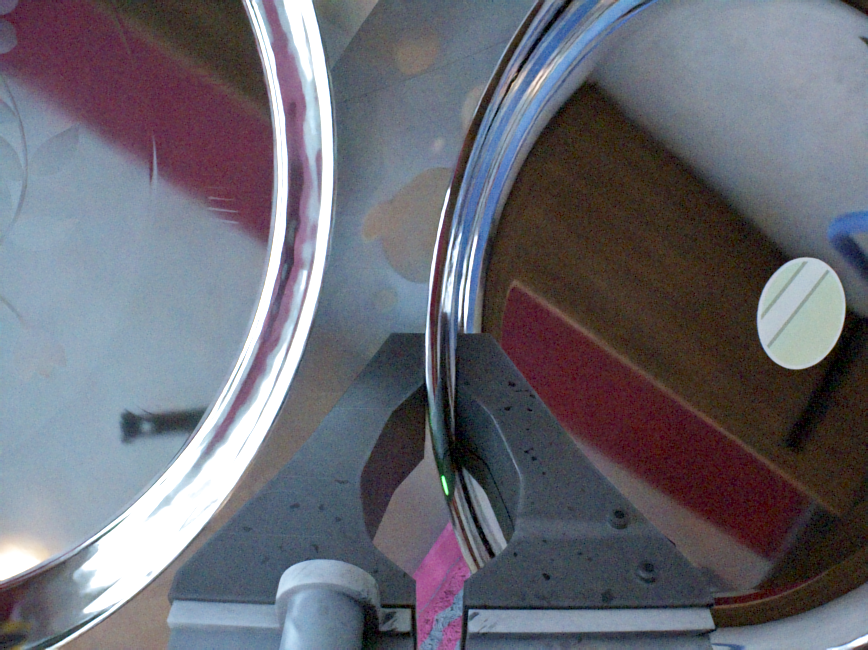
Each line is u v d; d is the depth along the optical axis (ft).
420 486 0.675
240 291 0.604
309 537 0.381
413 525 0.679
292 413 0.635
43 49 0.537
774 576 0.779
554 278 0.658
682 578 0.355
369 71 0.609
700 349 0.709
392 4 0.605
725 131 0.681
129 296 0.582
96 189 0.563
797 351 0.740
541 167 0.640
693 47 0.660
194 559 0.367
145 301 0.585
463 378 0.505
